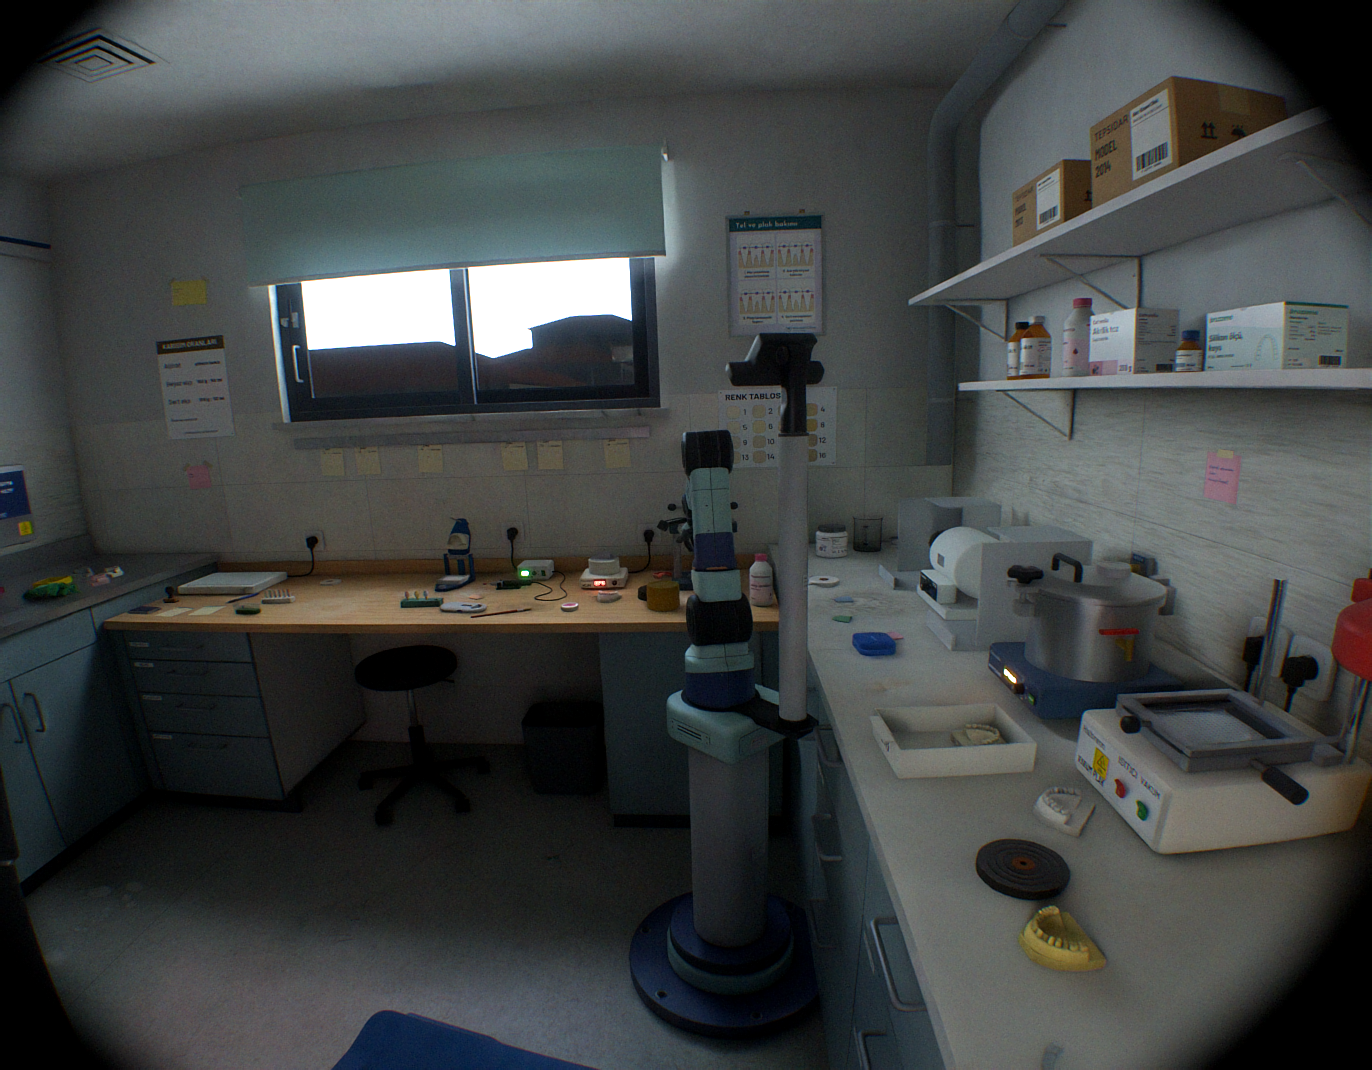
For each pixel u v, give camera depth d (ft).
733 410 7.974
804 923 5.547
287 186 7.569
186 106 6.473
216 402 8.410
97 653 6.870
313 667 8.034
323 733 8.167
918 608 5.593
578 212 7.429
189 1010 4.668
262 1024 4.616
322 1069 4.255
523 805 7.719
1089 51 4.288
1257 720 2.590
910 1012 2.287
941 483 7.994
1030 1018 1.752
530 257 7.559
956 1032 1.737
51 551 8.296
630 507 8.331
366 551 8.710
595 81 6.856
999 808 2.812
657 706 6.677
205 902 5.981
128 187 7.879
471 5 5.227
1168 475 3.974
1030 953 1.975
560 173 7.348
